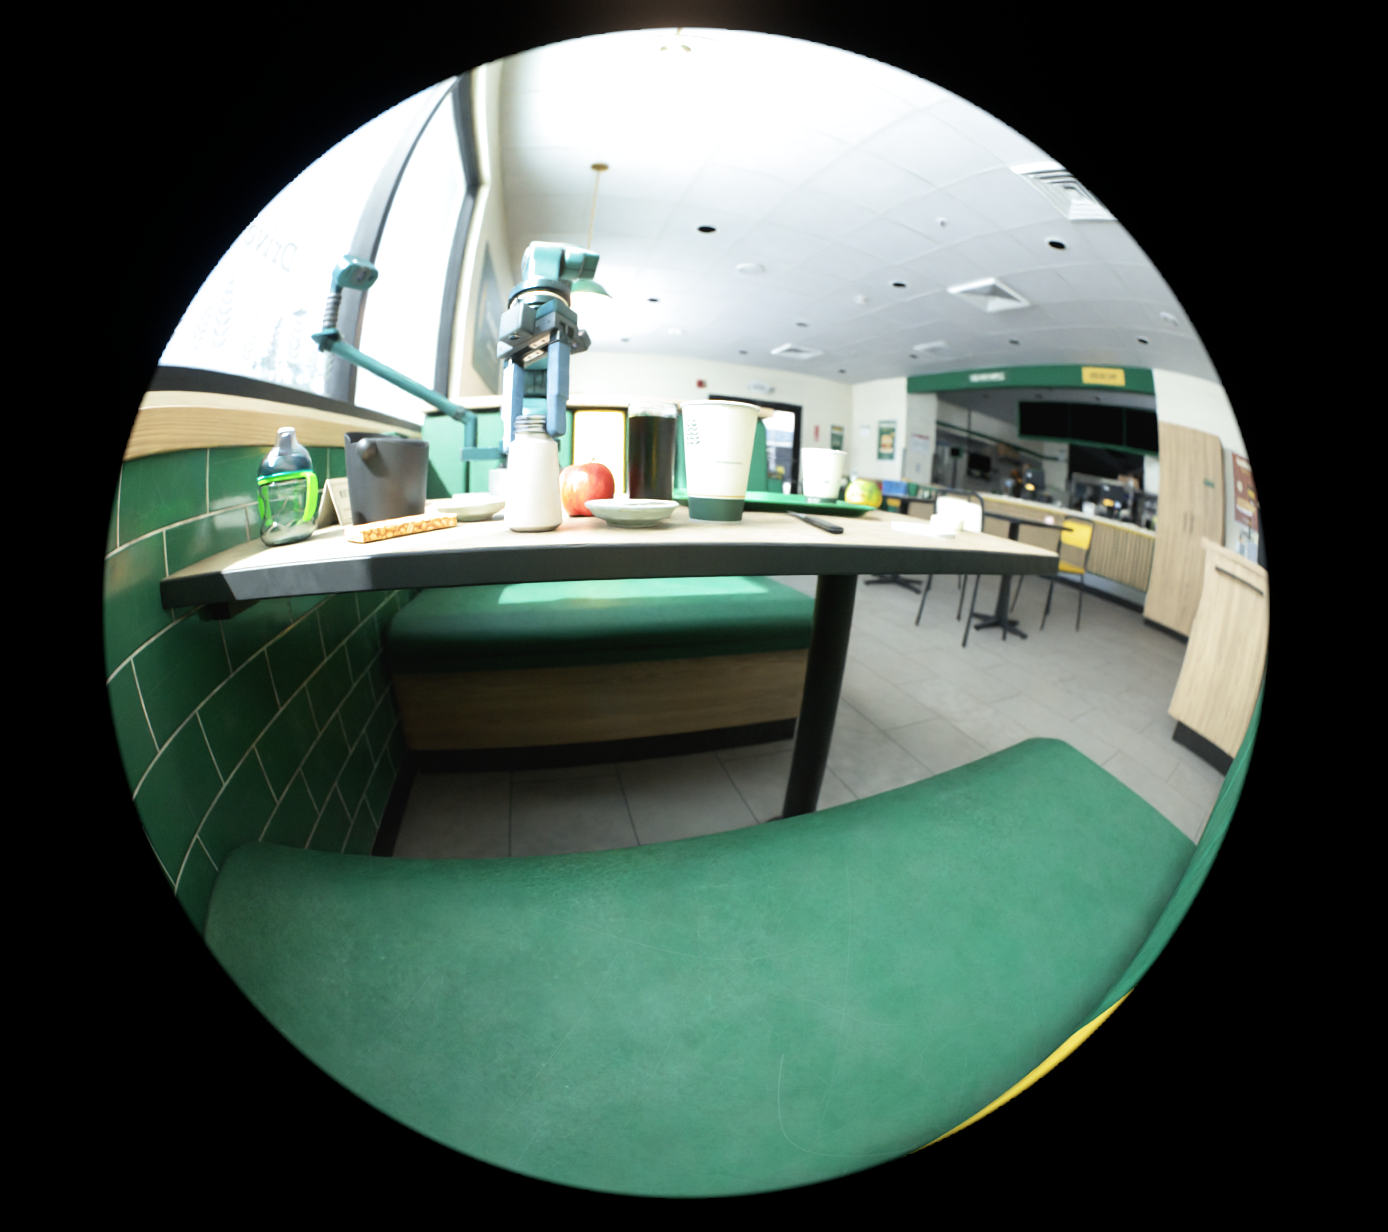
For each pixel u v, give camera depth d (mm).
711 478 501
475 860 405
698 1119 163
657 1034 234
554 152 1602
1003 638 2475
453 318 1741
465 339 1887
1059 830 395
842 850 418
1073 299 2194
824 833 444
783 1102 174
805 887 375
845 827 451
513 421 423
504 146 1432
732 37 576
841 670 877
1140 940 187
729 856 416
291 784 496
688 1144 140
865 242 2591
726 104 1200
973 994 232
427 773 1170
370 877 325
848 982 273
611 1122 156
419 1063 163
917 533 579
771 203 2252
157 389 171
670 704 1282
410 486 488
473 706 1127
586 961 292
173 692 250
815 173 1787
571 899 352
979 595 3597
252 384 419
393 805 932
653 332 5697
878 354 5707
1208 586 1009
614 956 300
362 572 314
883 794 535
